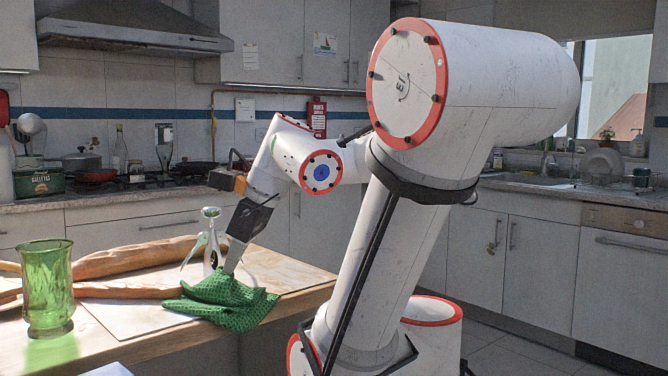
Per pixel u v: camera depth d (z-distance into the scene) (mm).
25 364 738
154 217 2433
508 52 441
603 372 2566
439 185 473
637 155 2914
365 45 3562
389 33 462
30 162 2399
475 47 423
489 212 2968
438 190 473
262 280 1101
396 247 530
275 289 1047
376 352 622
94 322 883
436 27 417
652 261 2341
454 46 411
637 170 2637
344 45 3431
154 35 2415
